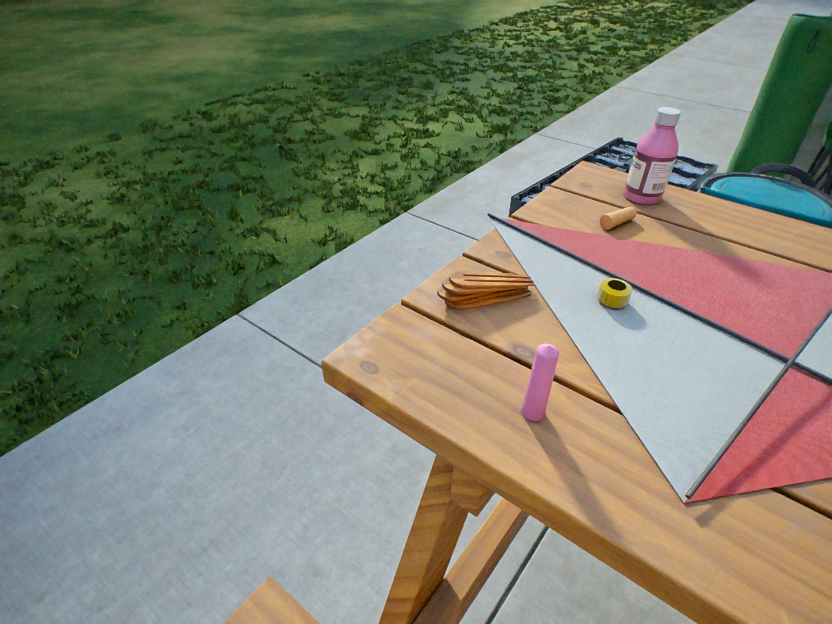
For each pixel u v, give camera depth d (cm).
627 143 268.5
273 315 181.4
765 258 76.9
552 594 110.5
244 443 139.7
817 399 55.4
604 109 353.8
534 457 49.7
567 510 45.5
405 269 203.9
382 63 434.8
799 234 82.4
